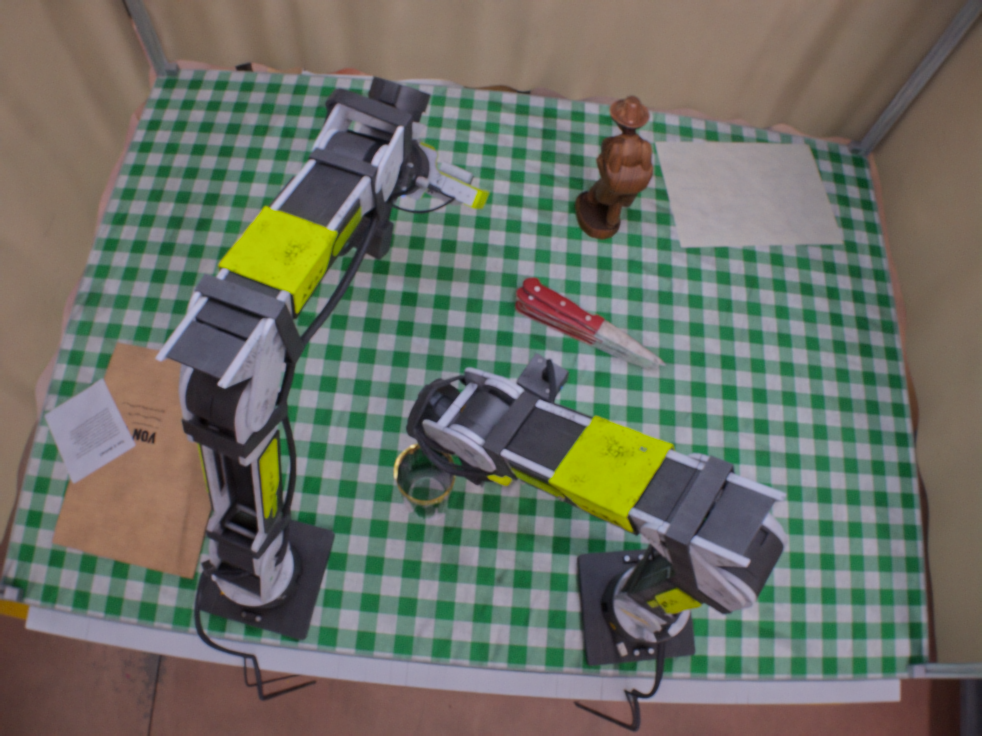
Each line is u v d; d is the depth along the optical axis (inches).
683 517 19.02
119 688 61.49
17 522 34.16
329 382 38.24
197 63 84.87
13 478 34.62
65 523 34.25
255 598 30.70
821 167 46.24
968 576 33.33
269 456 24.39
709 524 18.79
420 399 27.14
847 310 42.25
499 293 40.86
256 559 27.87
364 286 40.43
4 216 31.52
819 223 44.46
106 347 38.02
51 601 32.93
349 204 23.58
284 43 43.81
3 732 58.63
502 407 24.65
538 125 45.50
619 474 20.93
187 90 44.87
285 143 43.69
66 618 32.82
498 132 45.05
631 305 41.20
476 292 40.78
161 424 36.55
